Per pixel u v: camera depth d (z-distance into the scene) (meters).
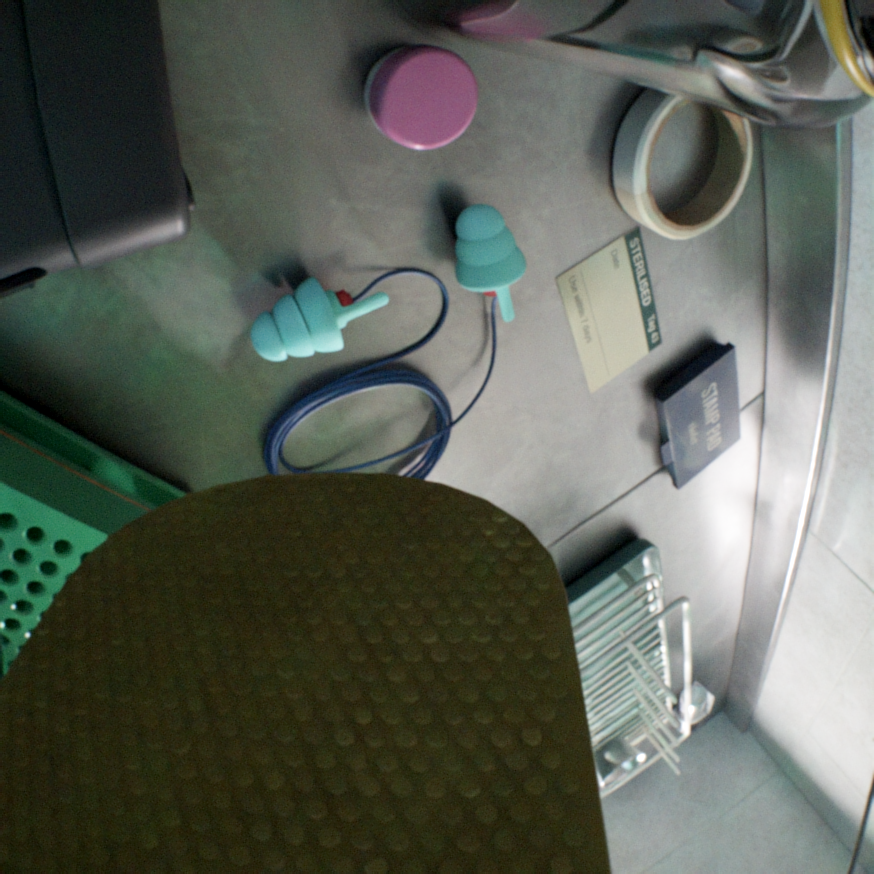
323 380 0.300
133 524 0.135
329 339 0.254
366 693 0.094
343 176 0.249
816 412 0.431
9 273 0.124
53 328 0.225
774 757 0.948
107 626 0.105
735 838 0.889
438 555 0.123
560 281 0.329
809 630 0.635
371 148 0.247
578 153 0.291
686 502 0.518
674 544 0.550
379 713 0.090
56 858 0.062
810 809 0.871
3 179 0.111
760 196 0.362
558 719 0.088
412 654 0.100
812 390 0.423
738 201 0.356
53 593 0.228
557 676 0.095
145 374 0.256
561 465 0.413
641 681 0.550
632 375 0.397
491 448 0.375
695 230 0.326
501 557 0.123
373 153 0.249
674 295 0.375
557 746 0.083
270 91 0.216
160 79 0.116
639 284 0.355
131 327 0.242
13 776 0.073
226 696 0.092
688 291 0.378
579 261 0.328
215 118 0.213
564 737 0.084
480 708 0.089
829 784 0.766
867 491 0.438
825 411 0.426
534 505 0.423
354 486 0.146
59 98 0.107
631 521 0.492
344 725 0.088
